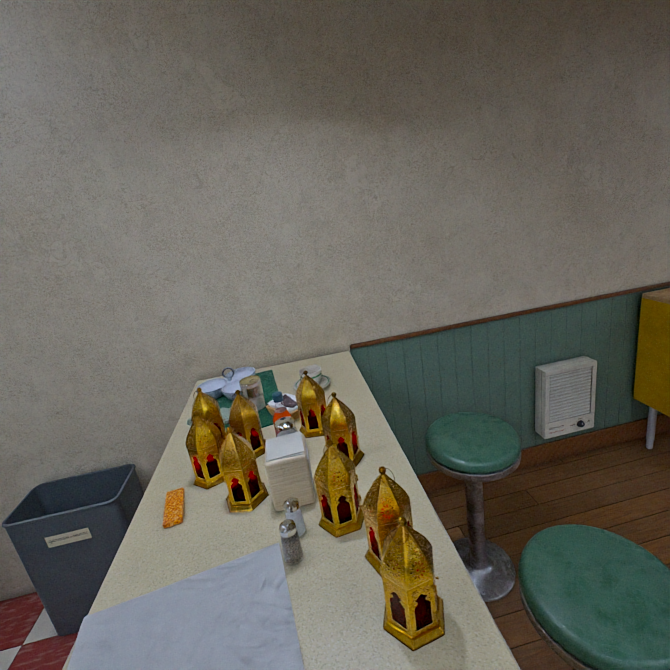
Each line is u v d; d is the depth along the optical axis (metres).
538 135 1.711
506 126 1.675
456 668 0.553
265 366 1.767
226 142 1.501
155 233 1.541
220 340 1.699
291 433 0.948
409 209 1.695
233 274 1.635
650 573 0.874
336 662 0.582
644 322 2.013
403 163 1.639
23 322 1.541
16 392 1.606
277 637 0.628
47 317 1.552
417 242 1.741
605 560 0.916
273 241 1.629
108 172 1.457
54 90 1.363
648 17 1.661
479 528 1.557
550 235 1.848
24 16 1.297
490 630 0.594
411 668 0.561
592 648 0.761
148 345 1.650
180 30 1.382
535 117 1.687
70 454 1.714
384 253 1.727
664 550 1.611
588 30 1.631
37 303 1.532
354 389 1.423
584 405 2.059
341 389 1.438
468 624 0.606
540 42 1.609
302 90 1.500
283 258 1.655
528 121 1.687
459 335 1.900
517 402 2.068
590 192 1.826
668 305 1.867
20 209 1.439
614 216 1.882
